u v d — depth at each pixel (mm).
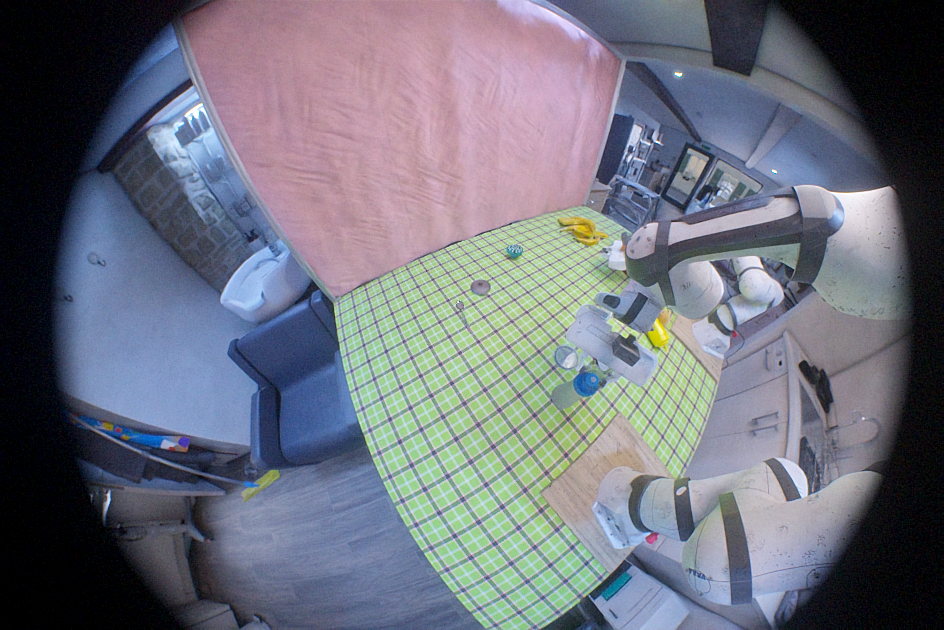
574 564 228
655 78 897
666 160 3715
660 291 204
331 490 798
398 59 249
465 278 755
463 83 380
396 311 662
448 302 684
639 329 290
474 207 814
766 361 529
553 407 472
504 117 540
